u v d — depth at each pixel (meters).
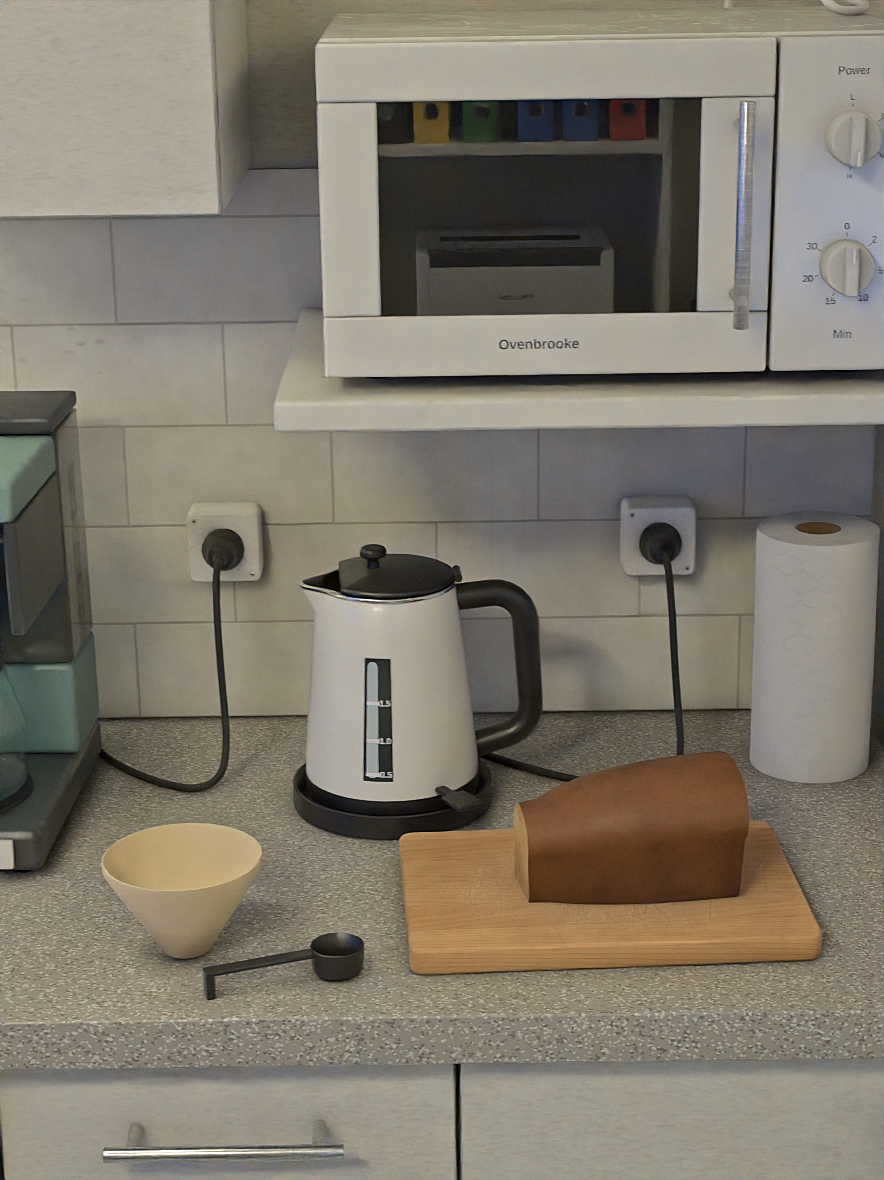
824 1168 1.710
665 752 2.103
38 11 1.680
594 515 2.141
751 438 2.118
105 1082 1.684
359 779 1.919
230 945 1.735
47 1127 1.696
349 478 2.128
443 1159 1.706
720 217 1.680
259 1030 1.626
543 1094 1.689
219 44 1.735
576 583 2.162
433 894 1.767
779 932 1.696
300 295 2.073
